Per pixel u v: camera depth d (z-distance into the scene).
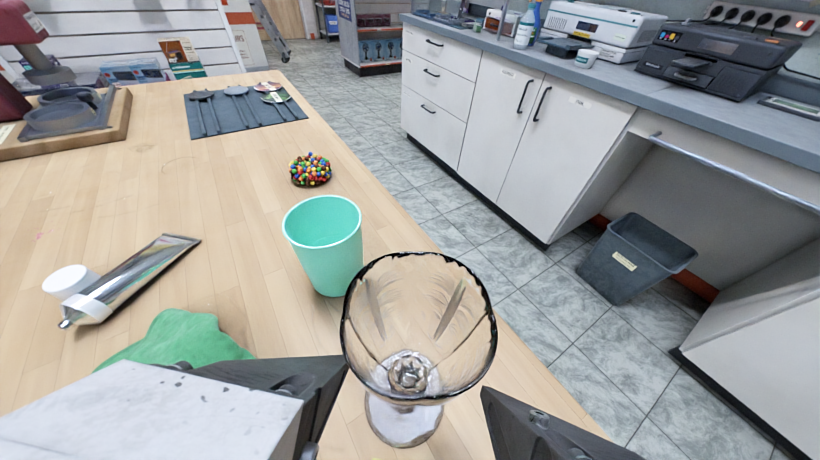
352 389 0.240
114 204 0.381
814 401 0.796
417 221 1.656
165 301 0.285
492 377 0.255
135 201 0.388
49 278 0.260
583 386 1.058
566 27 1.212
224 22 1.709
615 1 1.249
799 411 0.833
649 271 1.108
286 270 0.323
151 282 0.300
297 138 0.546
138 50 1.585
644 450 0.925
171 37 1.545
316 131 0.572
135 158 0.462
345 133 2.389
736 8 0.950
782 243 1.083
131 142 0.496
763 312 0.839
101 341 0.253
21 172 0.416
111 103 0.548
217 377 0.062
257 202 0.404
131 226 0.355
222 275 0.312
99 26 1.449
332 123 2.509
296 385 0.075
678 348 1.134
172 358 0.219
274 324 0.276
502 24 1.241
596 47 1.146
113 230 0.348
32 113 0.456
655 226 1.227
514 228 1.671
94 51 1.495
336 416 0.225
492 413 0.104
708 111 0.780
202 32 1.686
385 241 0.366
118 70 1.450
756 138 0.694
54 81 0.477
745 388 0.931
